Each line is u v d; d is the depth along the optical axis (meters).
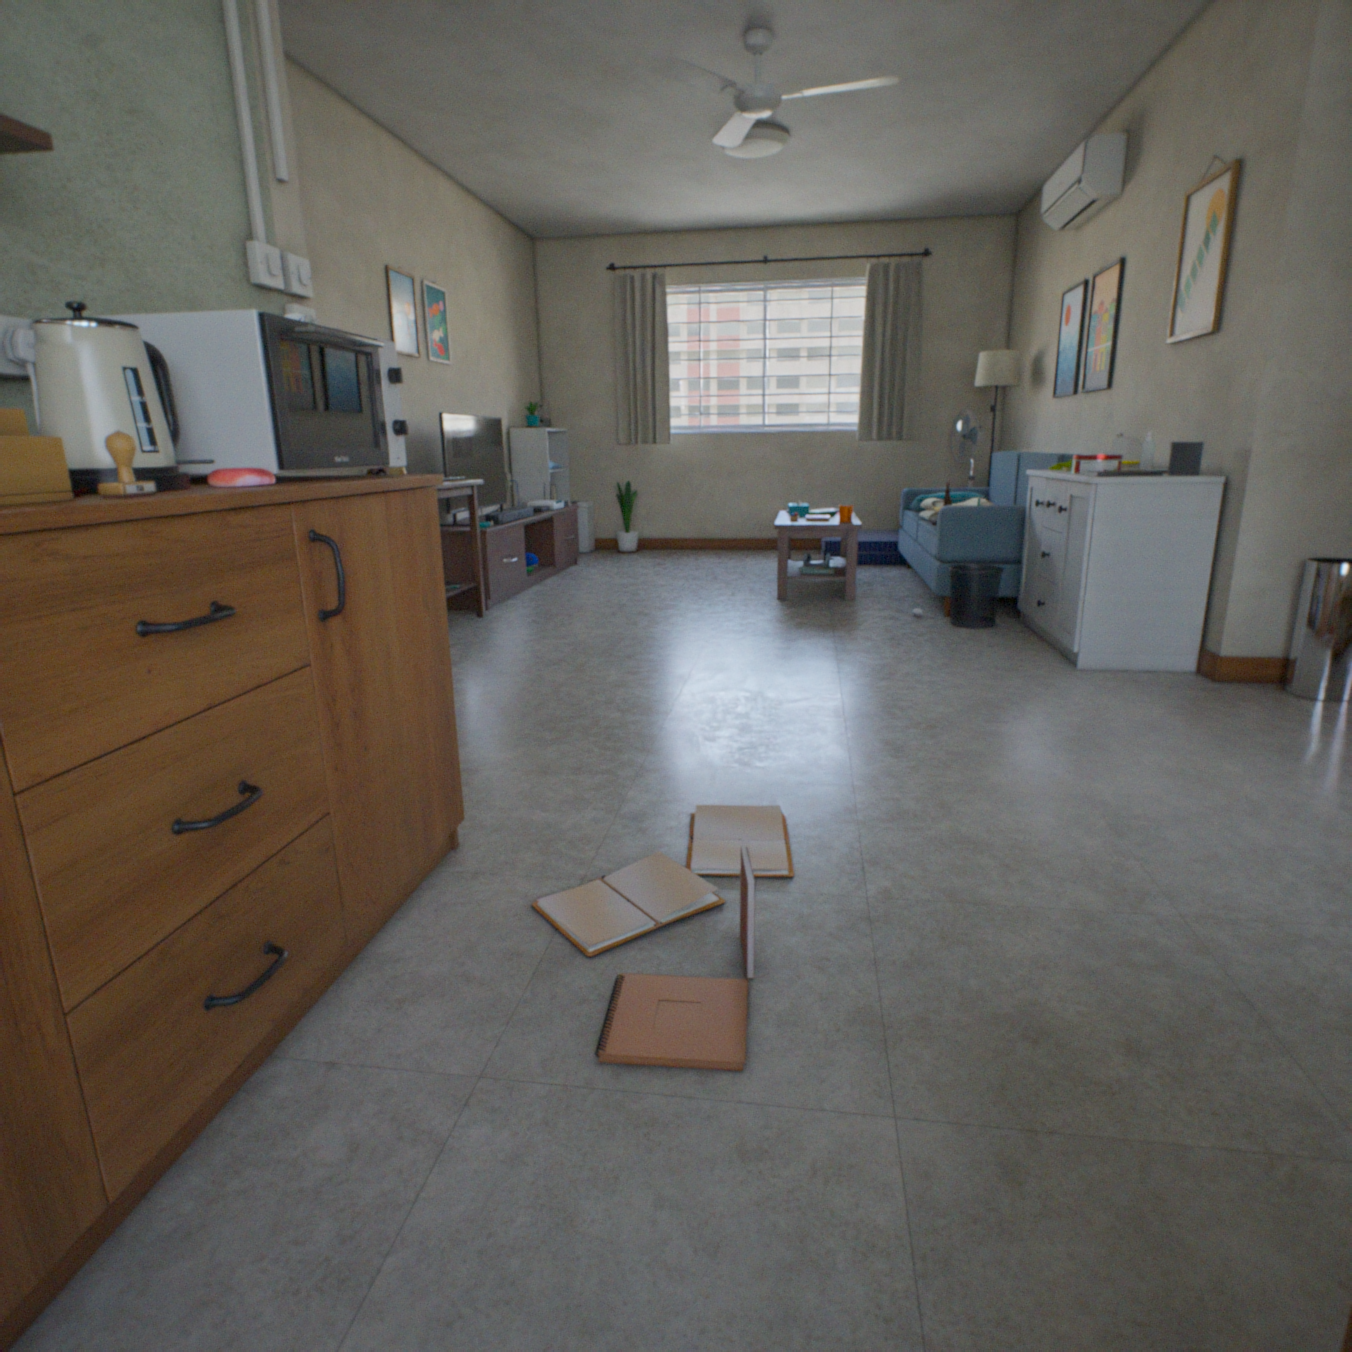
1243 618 3.196
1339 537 3.079
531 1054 1.314
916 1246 0.991
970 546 4.375
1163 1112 1.182
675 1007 1.397
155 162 1.598
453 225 5.603
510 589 5.217
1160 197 3.907
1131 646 3.415
